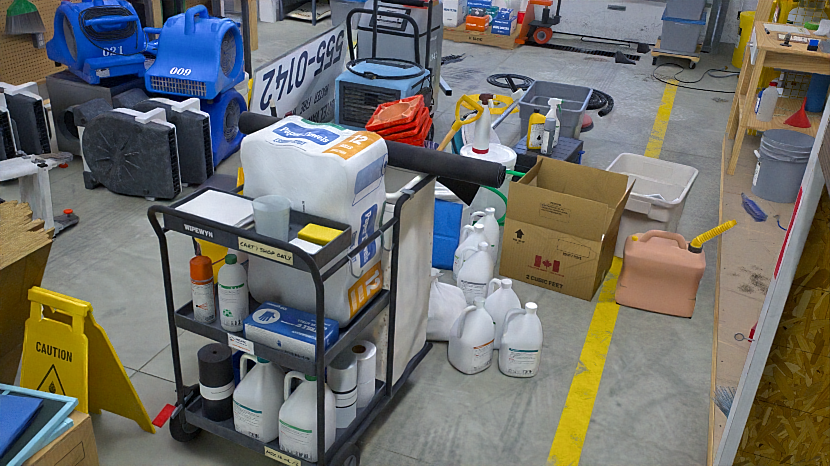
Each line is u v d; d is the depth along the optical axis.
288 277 2.245
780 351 2.186
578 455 2.575
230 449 2.512
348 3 8.112
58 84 4.422
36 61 5.409
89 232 3.800
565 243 3.406
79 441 2.018
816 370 2.171
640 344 3.184
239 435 2.322
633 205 3.672
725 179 4.663
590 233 3.326
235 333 2.214
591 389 2.897
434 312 3.049
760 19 5.098
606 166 4.997
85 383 2.196
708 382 2.977
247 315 2.223
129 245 3.703
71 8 4.221
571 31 8.548
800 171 4.286
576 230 3.352
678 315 3.375
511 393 2.850
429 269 2.689
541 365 3.016
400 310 2.538
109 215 3.978
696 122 5.949
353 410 2.408
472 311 2.891
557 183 3.723
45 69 5.500
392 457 2.519
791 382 2.214
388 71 4.606
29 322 2.225
